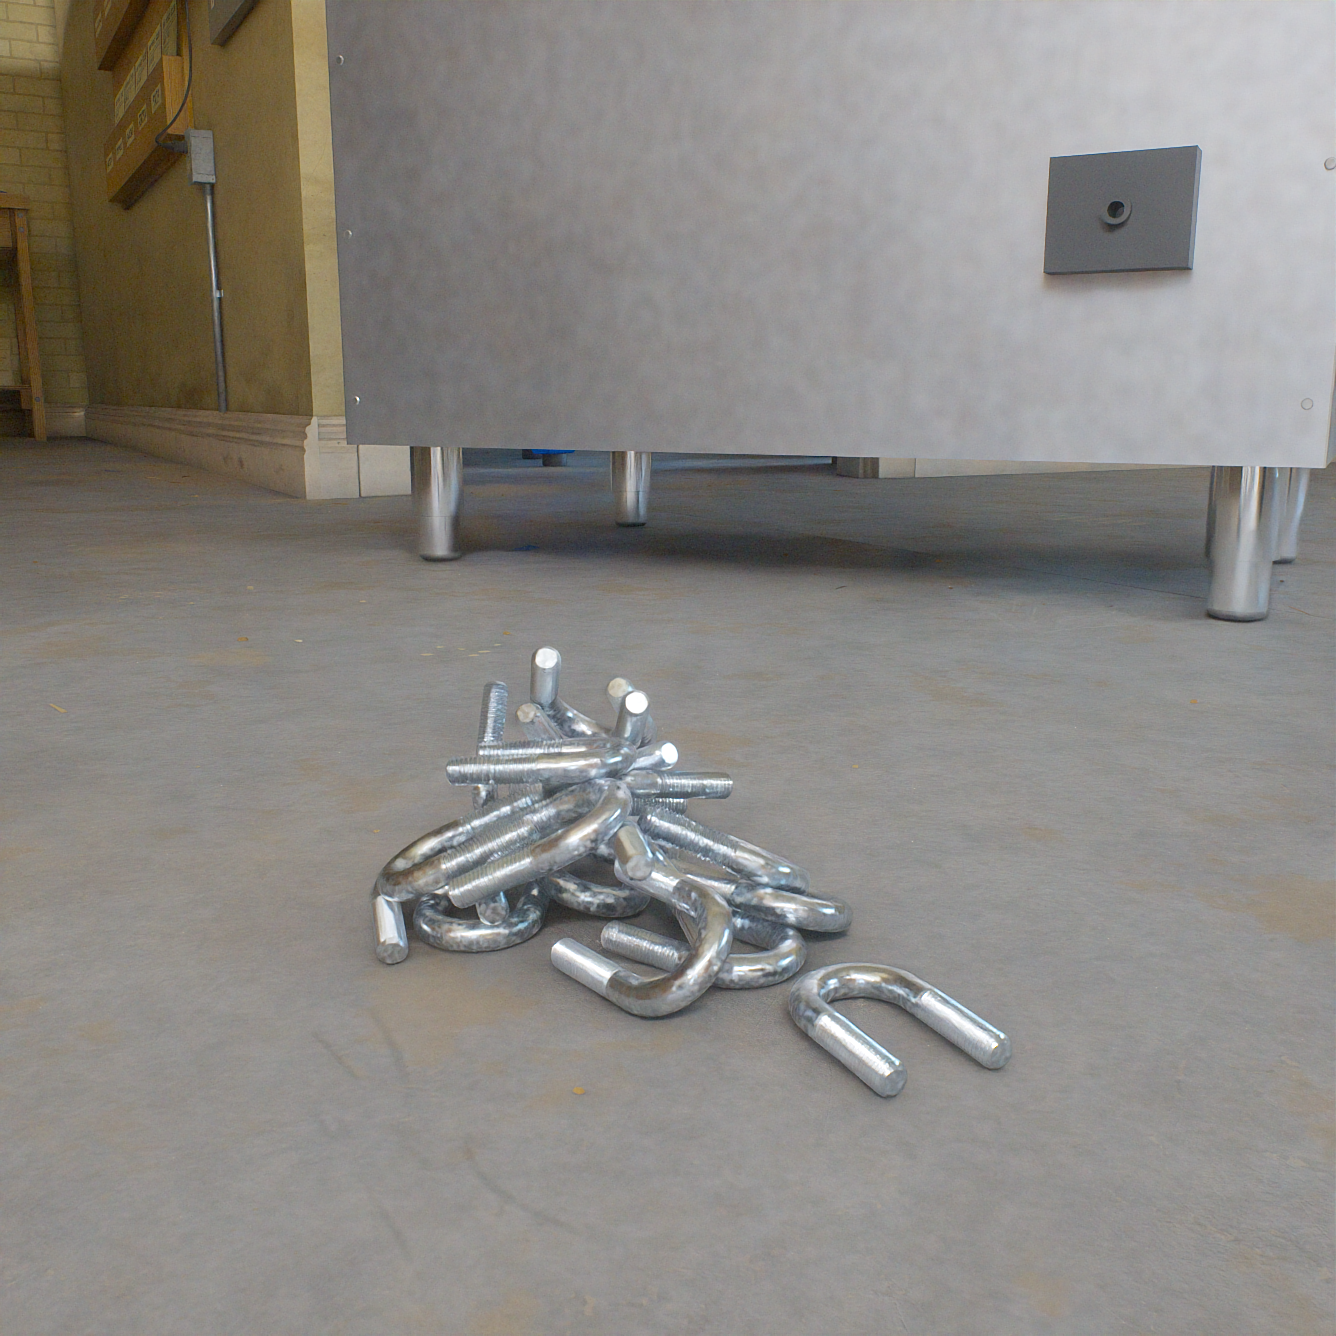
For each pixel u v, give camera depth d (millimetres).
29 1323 249
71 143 5175
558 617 1038
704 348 1127
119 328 4406
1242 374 934
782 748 654
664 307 1138
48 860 496
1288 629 988
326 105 2134
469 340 1239
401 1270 264
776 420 1107
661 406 1156
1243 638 952
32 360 4851
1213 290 933
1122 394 974
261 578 1257
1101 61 940
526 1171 297
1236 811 556
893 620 1026
